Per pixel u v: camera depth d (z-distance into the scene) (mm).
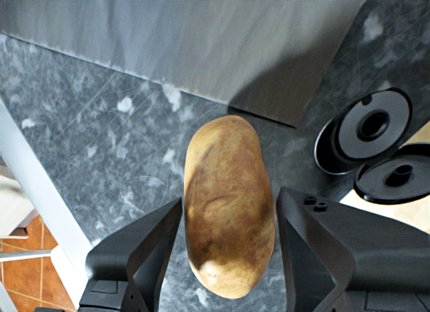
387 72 115
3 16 154
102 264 82
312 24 115
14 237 1156
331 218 72
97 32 142
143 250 90
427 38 108
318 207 77
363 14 111
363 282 56
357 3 109
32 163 250
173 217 119
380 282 55
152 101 147
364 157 113
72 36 146
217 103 138
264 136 137
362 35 113
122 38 139
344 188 135
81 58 149
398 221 62
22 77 165
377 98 105
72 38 147
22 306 1430
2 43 161
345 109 115
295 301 91
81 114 162
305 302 90
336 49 116
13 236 1141
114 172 169
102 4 137
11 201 874
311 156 134
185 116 145
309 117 129
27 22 151
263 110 132
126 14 135
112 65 145
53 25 147
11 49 161
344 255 59
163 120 149
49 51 154
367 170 113
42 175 251
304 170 137
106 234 187
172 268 180
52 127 171
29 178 257
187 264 176
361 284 56
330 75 121
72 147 171
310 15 115
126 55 142
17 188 825
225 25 125
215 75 133
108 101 154
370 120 109
